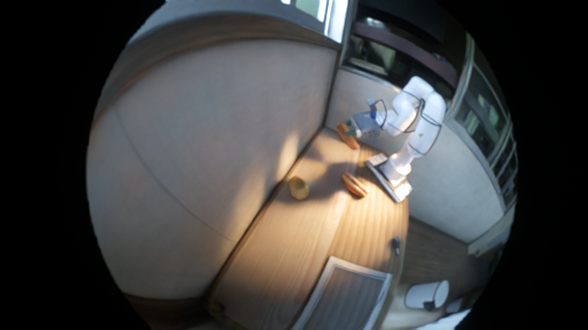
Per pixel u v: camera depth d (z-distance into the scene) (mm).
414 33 510
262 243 432
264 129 340
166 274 123
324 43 352
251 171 365
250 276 349
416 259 916
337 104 854
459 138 469
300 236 464
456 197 707
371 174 691
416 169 850
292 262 402
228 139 237
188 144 155
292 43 245
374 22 385
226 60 141
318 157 724
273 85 283
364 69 746
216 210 273
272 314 270
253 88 232
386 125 503
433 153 683
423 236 1083
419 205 1045
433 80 2504
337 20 413
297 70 339
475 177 465
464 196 630
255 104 263
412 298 560
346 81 711
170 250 146
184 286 174
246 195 387
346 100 804
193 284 212
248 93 227
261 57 199
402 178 626
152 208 109
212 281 312
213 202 256
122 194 52
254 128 300
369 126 501
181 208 171
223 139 224
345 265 395
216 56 121
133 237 63
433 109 266
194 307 186
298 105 463
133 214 71
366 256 425
